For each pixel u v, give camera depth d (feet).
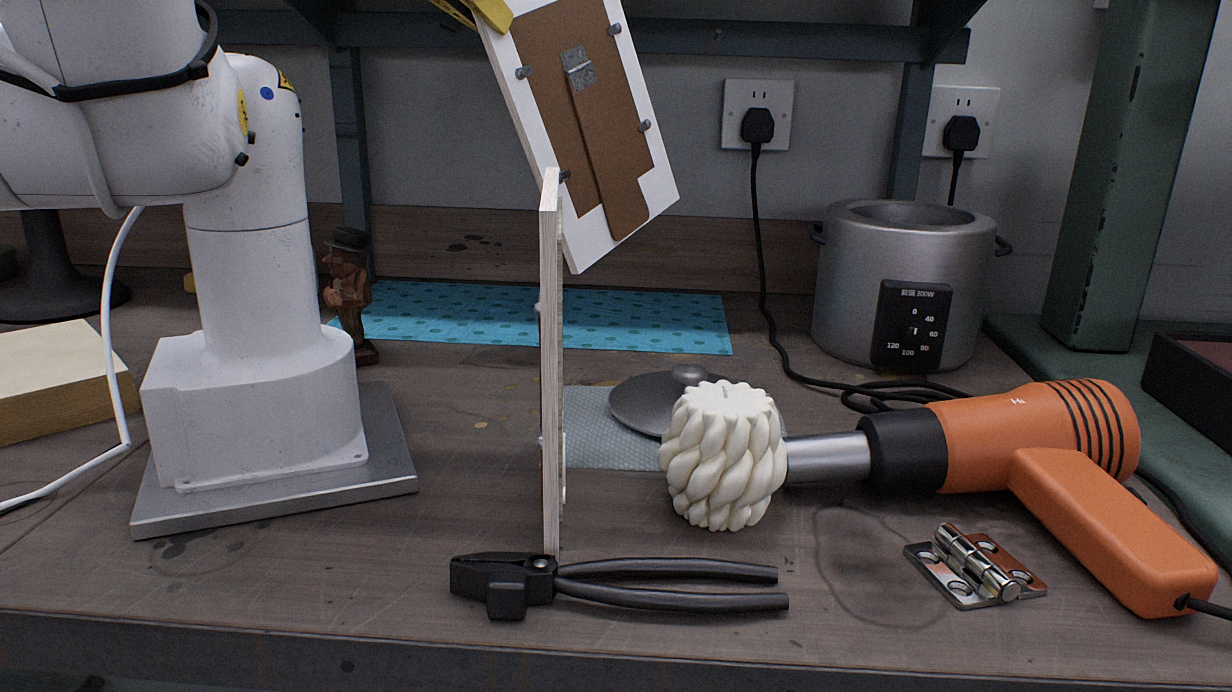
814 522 1.803
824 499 1.897
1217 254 3.398
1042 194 3.353
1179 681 1.359
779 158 3.367
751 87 3.163
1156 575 1.455
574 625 1.462
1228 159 3.253
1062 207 3.368
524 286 3.482
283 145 1.684
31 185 1.015
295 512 1.769
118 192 1.058
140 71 0.942
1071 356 2.850
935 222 2.869
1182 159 3.265
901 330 2.522
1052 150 3.286
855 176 3.375
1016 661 1.398
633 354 2.753
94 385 2.129
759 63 3.234
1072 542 1.636
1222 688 1.346
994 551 1.701
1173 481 2.047
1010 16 3.111
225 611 1.466
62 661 1.480
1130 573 1.488
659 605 1.466
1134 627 1.487
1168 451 2.170
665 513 1.823
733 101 3.187
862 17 3.147
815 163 3.365
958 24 2.650
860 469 1.843
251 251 1.704
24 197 1.033
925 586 1.594
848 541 1.736
